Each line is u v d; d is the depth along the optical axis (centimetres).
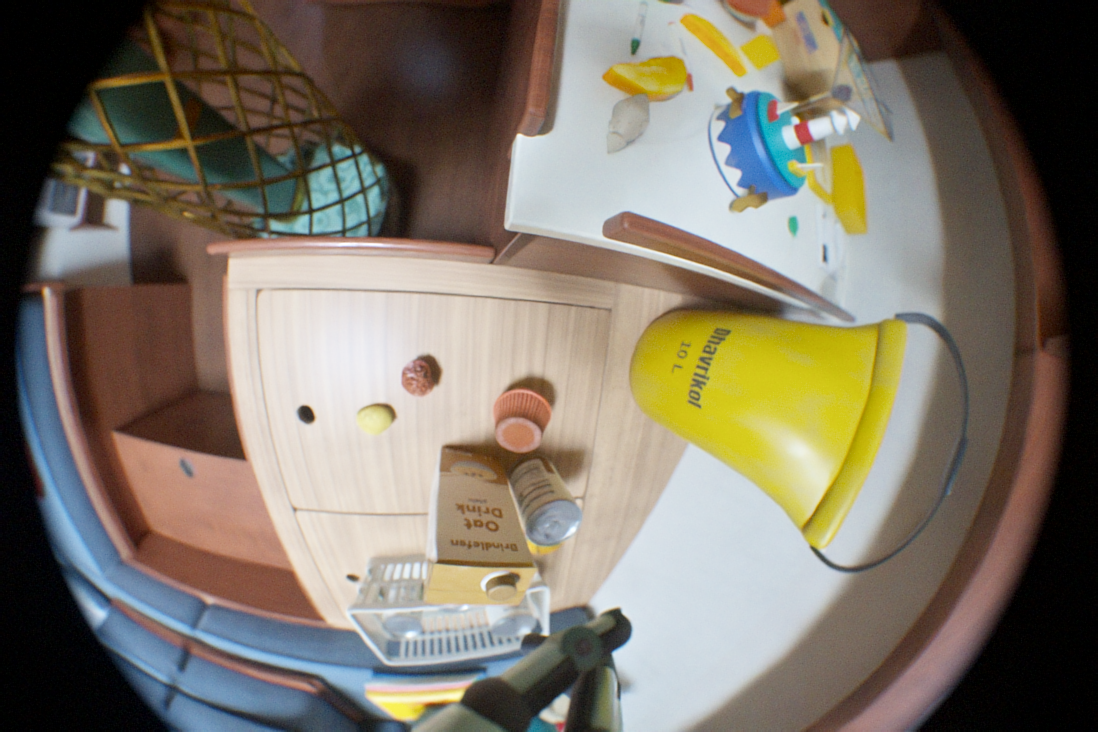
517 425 29.7
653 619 42.5
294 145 23.1
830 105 20.3
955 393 14.6
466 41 63.8
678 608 40.2
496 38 66.5
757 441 22.6
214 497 32.9
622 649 43.4
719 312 32.4
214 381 59.0
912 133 16.7
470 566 17.8
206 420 43.5
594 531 47.1
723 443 25.8
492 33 65.4
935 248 18.2
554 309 36.1
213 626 17.2
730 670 26.3
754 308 45.2
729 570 37.0
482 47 66.2
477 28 63.2
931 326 11.5
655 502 51.1
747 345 25.0
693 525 45.2
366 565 32.8
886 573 15.5
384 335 30.0
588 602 52.9
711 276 23.9
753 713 17.2
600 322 38.7
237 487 35.3
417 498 34.9
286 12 33.2
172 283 46.0
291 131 21.3
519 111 14.0
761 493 38.3
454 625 42.2
